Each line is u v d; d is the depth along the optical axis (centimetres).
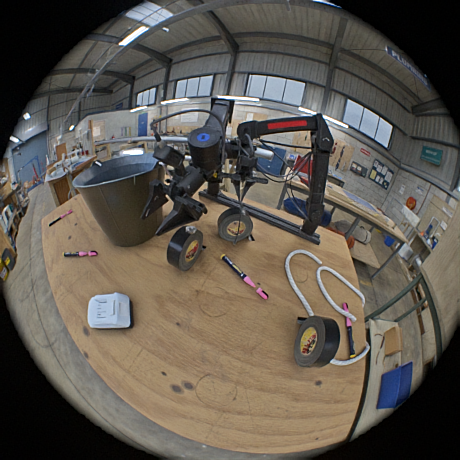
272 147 380.2
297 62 223.2
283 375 17.7
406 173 208.2
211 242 46.2
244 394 14.3
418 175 150.5
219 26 114.3
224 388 15.1
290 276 38.5
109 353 13.5
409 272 141.2
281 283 37.6
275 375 17.8
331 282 39.3
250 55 252.7
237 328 26.2
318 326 19.7
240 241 49.0
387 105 161.4
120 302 21.0
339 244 57.7
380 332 61.4
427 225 121.5
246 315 29.0
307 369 18.3
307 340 22.1
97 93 356.5
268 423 8.0
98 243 34.4
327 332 16.9
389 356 37.0
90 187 19.4
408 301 98.3
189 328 24.3
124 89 437.1
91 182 30.0
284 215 69.3
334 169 373.8
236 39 200.7
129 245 36.8
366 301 111.4
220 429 6.7
